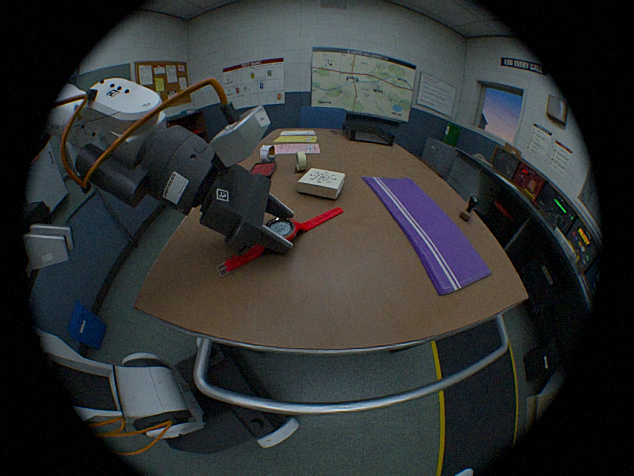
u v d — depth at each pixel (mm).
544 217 463
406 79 1415
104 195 703
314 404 118
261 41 1123
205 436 266
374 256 240
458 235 273
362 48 1190
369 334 161
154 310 160
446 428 300
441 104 1550
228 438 289
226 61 1281
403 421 420
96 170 57
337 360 701
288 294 197
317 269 224
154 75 733
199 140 131
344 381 621
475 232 287
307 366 680
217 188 151
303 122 1265
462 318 158
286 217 263
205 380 125
